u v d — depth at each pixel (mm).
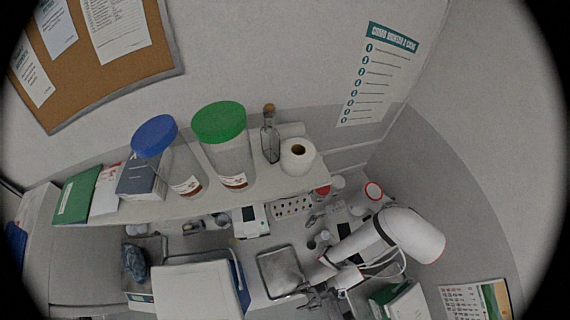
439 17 239
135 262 432
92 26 86
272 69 347
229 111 224
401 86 504
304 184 368
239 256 672
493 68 155
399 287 475
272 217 822
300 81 397
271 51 308
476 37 165
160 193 294
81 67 123
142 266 453
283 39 291
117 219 252
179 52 239
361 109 556
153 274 358
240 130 217
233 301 357
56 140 169
